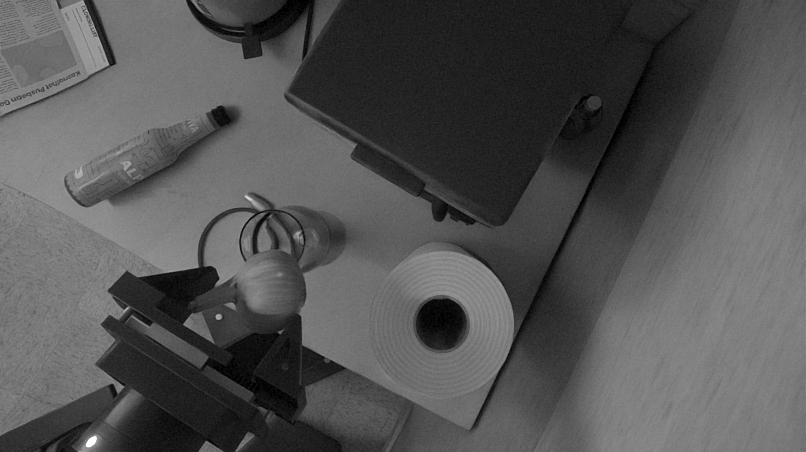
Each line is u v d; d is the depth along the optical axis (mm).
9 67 685
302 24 696
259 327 316
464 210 397
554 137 352
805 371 201
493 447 556
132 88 690
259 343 1314
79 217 678
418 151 349
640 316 373
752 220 291
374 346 393
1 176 681
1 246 1569
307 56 354
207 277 323
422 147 349
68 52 687
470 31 355
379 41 354
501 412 592
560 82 352
